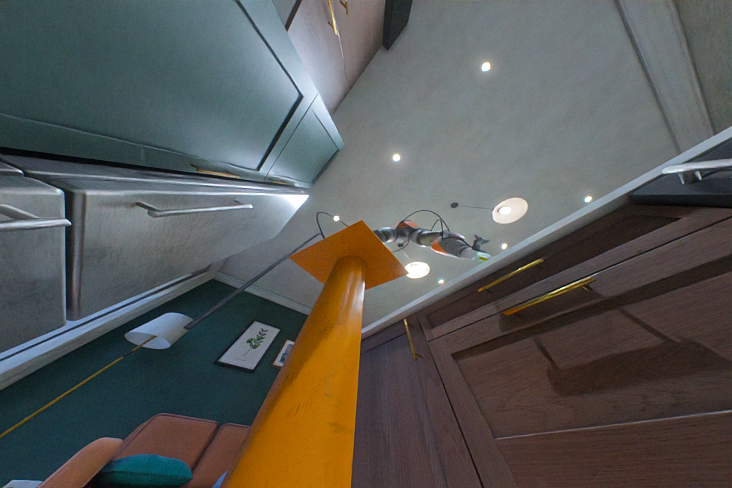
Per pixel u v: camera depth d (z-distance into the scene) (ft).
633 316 0.914
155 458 2.949
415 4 3.962
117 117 1.065
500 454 0.881
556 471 0.743
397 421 1.368
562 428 0.821
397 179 6.121
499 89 4.743
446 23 4.109
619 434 0.705
